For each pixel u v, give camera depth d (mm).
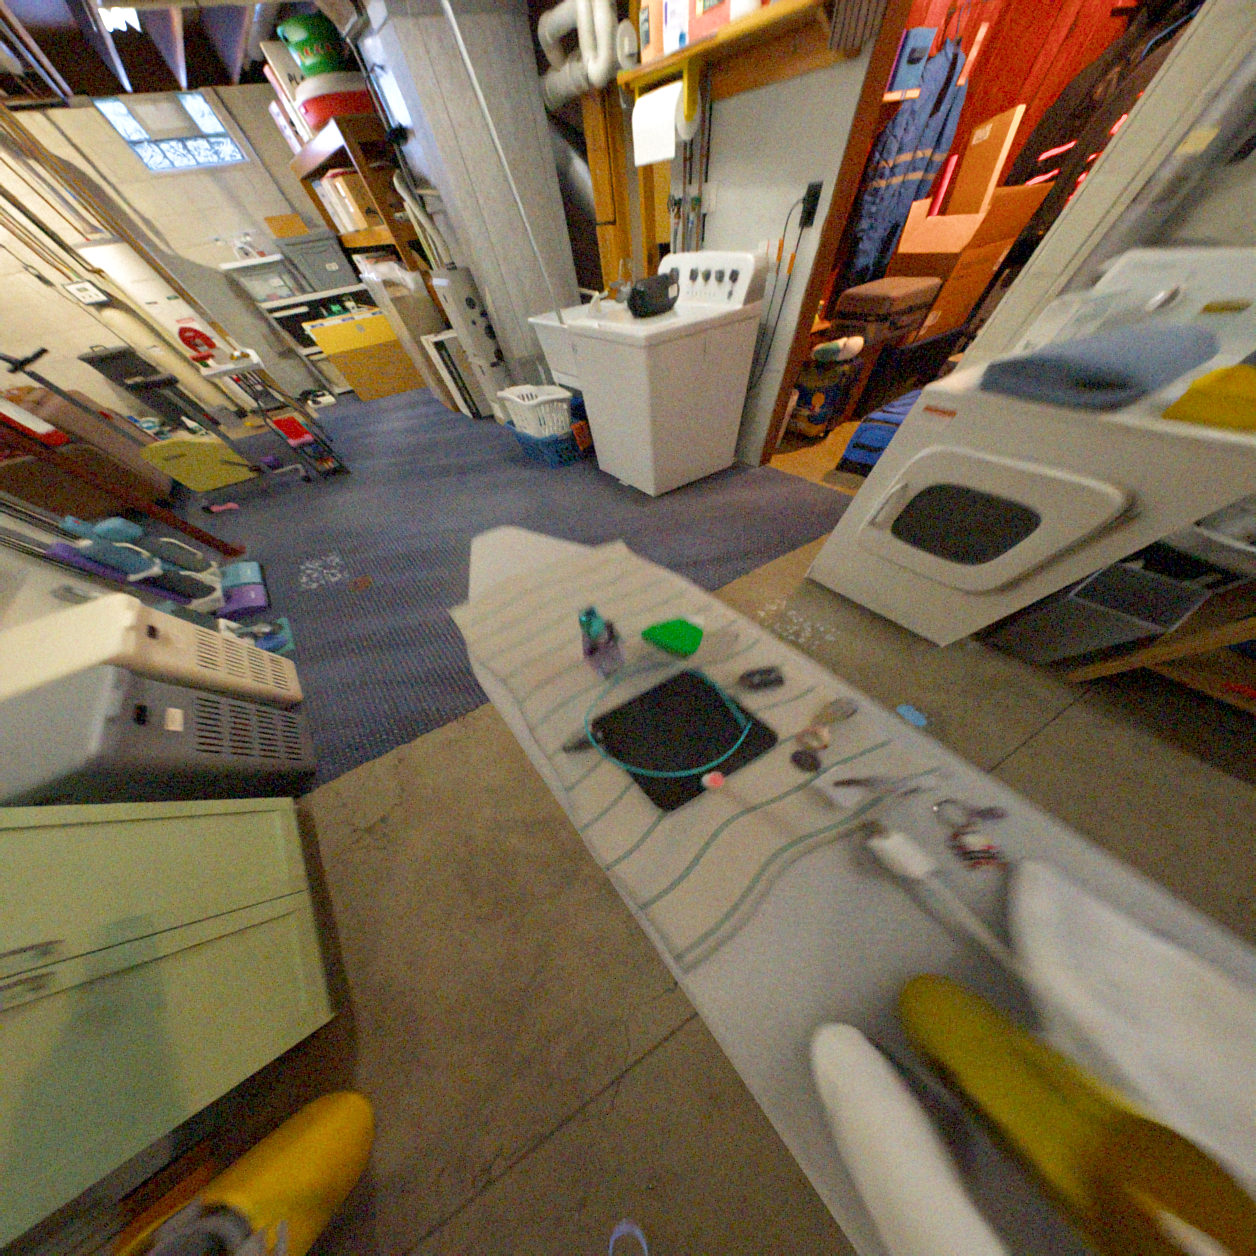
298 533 2364
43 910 611
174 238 3193
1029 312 1089
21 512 1417
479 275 2097
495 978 894
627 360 1544
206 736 1022
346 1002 894
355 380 3879
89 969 600
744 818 326
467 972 906
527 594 545
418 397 3955
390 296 3595
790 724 376
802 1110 223
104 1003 592
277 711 1318
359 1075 814
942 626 1251
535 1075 787
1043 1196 148
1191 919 258
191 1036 640
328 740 1363
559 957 906
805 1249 629
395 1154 740
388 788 1226
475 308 2312
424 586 1883
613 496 2248
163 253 3223
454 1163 725
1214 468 624
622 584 537
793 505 1994
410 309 2805
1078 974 235
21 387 3358
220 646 1319
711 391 1755
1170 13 1447
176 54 2310
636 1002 842
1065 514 788
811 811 324
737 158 1352
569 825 1095
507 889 1008
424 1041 838
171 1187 703
